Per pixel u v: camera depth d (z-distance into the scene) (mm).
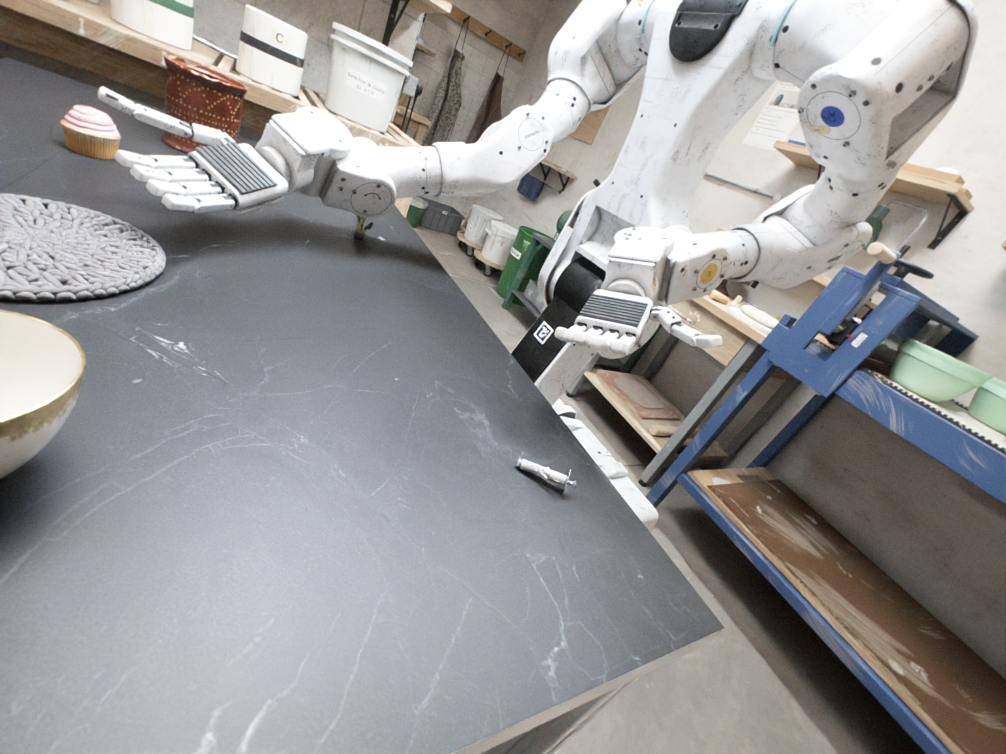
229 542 247
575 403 2252
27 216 410
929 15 466
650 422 1987
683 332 490
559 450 462
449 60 3639
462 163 716
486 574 298
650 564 372
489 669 246
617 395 2094
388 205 699
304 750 187
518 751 472
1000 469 955
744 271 688
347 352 455
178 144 770
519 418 484
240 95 782
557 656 269
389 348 497
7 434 187
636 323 510
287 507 280
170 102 745
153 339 357
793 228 723
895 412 1109
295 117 578
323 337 461
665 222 709
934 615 1474
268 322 443
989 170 1475
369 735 200
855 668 1130
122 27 946
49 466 242
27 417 190
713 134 672
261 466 297
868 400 1157
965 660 1284
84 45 929
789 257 689
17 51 1248
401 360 485
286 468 304
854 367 1177
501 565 309
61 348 237
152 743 171
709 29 598
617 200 753
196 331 387
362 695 212
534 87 3815
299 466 310
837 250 685
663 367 2447
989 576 1383
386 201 691
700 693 1135
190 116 749
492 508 352
